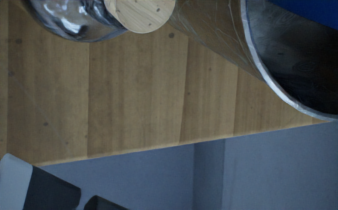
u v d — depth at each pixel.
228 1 0.229
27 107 0.309
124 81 0.321
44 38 0.303
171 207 1.450
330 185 1.075
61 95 0.313
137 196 1.416
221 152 1.339
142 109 0.328
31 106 0.309
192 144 1.427
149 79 0.325
